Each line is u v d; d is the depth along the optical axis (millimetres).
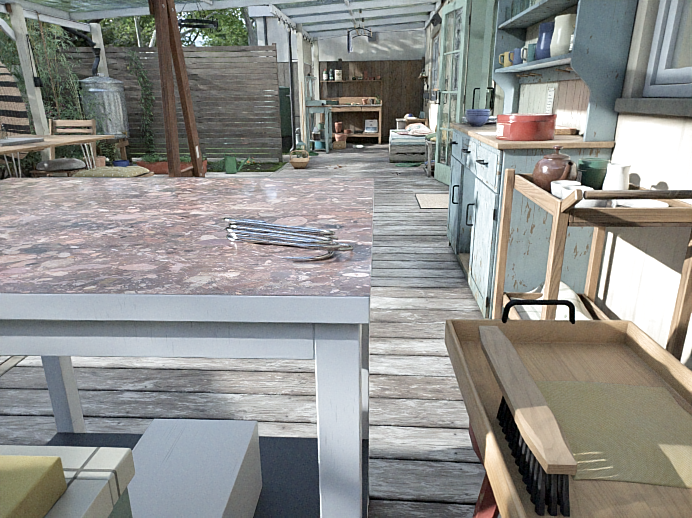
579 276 2177
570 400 666
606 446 581
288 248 609
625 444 584
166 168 7211
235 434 1032
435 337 2296
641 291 1773
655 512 493
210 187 1024
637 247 1803
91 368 2082
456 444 1599
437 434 1646
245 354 501
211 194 951
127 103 8086
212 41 36198
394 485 1436
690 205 1350
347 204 850
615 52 1891
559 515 489
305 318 473
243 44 35615
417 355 2147
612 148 2007
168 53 3348
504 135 2113
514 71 3152
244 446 996
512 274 2196
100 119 7317
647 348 751
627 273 1872
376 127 11232
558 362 760
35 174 4441
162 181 1102
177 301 475
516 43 3204
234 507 907
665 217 1329
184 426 1060
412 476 1469
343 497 550
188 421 1076
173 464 952
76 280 512
